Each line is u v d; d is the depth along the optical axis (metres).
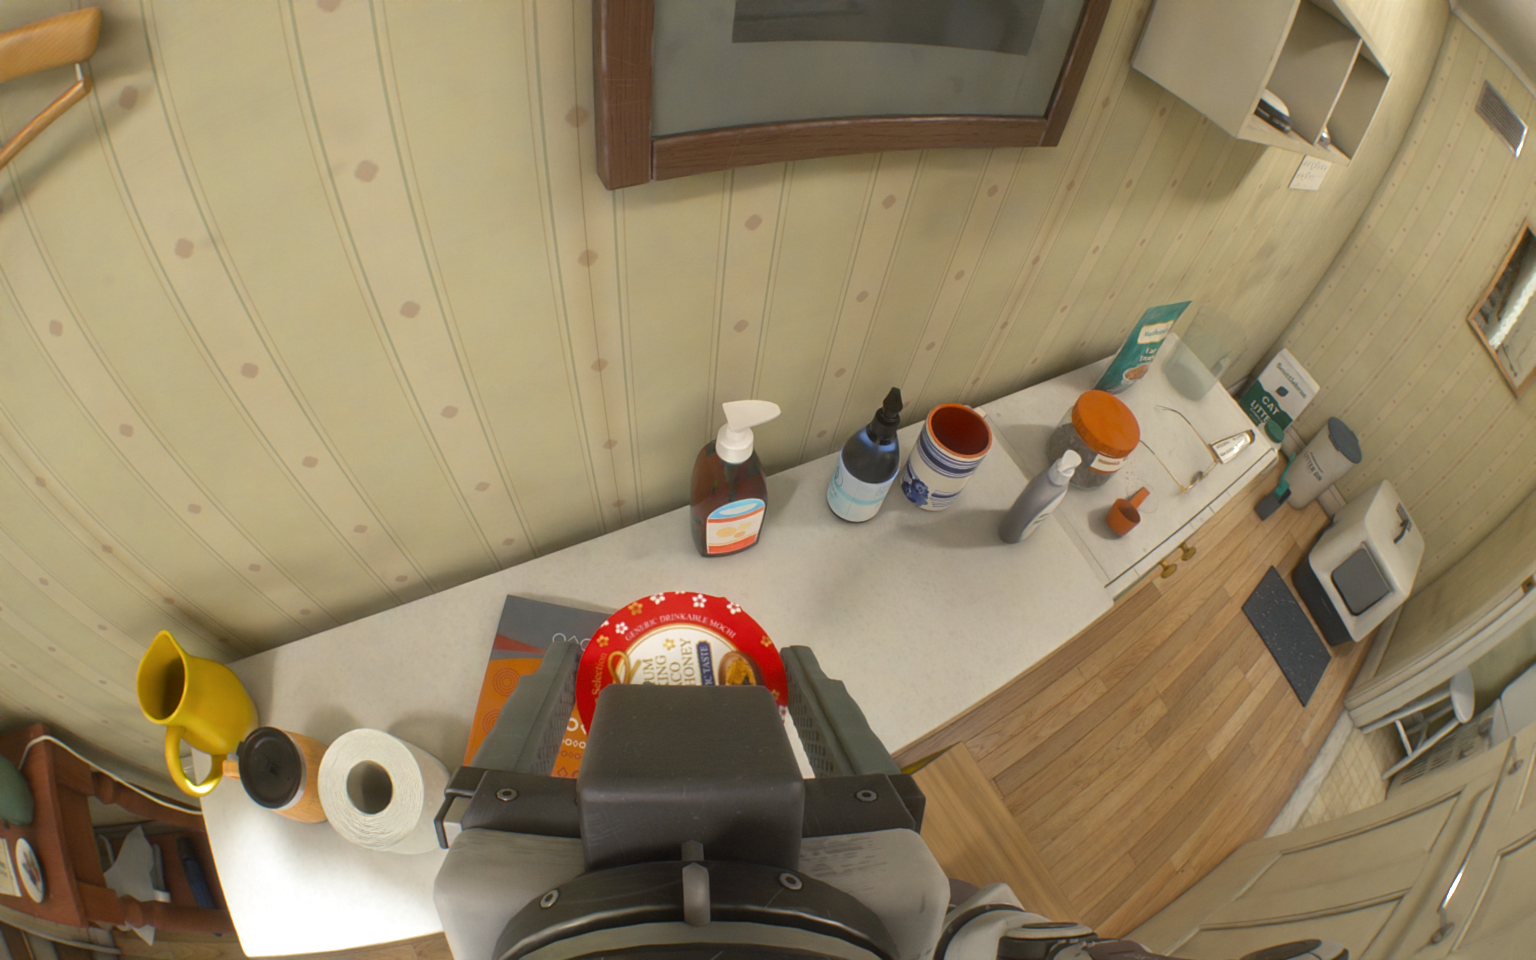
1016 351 0.847
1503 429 0.976
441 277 0.366
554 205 0.369
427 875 0.442
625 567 0.665
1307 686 1.433
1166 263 0.863
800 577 0.682
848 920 0.066
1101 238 0.708
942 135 0.432
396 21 0.225
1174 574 1.668
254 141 0.226
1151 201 0.690
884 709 0.602
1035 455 0.850
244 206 0.249
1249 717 1.387
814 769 0.160
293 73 0.212
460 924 0.067
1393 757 1.247
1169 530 0.798
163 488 0.338
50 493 0.253
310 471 0.423
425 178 0.308
